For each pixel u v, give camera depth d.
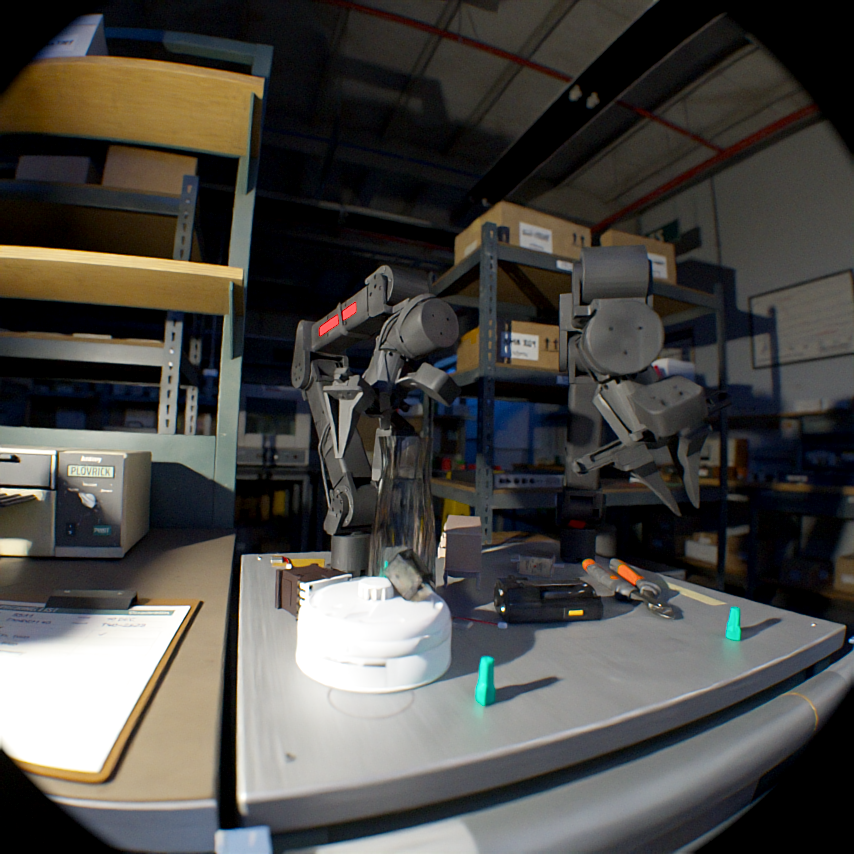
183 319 1.166
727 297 3.767
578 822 0.206
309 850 0.185
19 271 0.701
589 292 0.430
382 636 0.341
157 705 0.290
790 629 0.434
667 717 0.315
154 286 0.798
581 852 0.195
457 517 0.736
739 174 3.606
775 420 3.334
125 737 0.245
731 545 3.163
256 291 8.024
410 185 4.588
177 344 1.148
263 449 3.026
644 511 4.206
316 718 0.297
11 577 0.515
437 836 0.196
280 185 4.620
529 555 0.689
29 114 0.785
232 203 3.415
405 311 0.549
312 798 0.226
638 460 0.418
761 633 0.432
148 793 0.204
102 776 0.205
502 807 0.219
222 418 0.970
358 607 0.377
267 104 3.403
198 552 0.737
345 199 4.895
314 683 0.345
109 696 0.285
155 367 1.459
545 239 1.675
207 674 0.342
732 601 0.542
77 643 0.359
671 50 1.795
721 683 0.339
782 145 3.185
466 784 0.257
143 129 0.890
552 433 6.043
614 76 2.066
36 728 0.231
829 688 0.299
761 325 3.454
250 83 0.779
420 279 0.610
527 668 0.380
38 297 0.846
